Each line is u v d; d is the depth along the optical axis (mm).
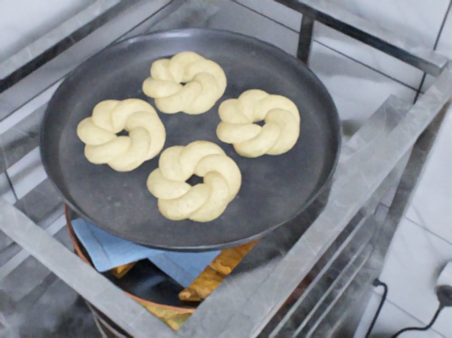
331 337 1143
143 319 599
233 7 1141
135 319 599
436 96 804
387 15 938
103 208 777
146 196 791
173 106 848
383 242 1166
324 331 1119
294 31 1083
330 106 854
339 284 1180
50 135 823
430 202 1130
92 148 794
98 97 902
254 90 862
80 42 985
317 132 867
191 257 883
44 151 790
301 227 767
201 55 965
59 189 753
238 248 877
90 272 630
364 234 1097
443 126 925
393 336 1423
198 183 806
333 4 990
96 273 630
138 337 599
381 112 896
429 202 1132
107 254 832
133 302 610
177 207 736
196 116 882
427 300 1323
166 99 853
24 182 1048
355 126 1131
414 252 1249
